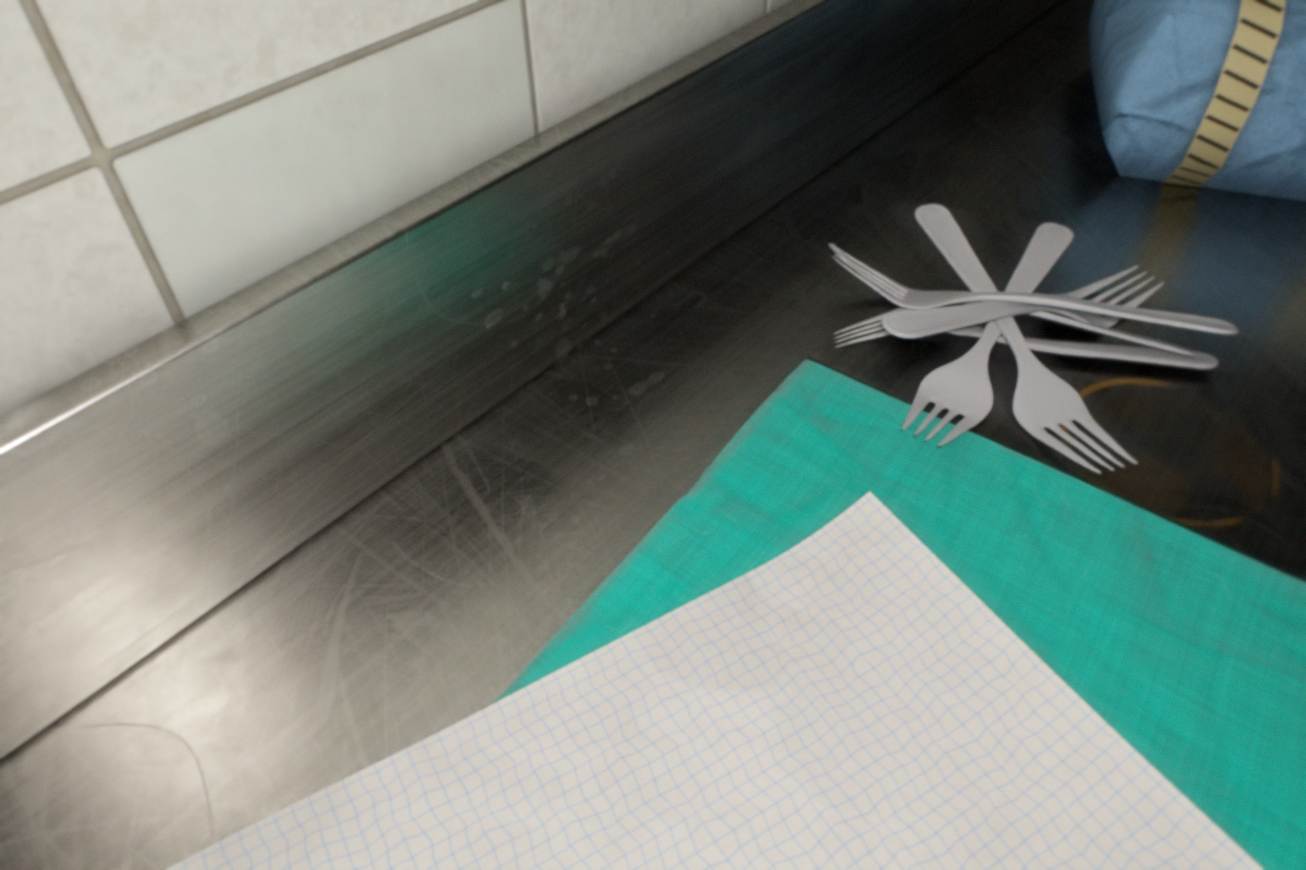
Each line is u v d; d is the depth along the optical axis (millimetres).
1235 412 386
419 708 296
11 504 249
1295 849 261
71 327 255
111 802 276
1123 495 355
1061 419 380
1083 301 390
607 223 392
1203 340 419
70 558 270
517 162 339
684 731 287
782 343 421
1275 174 479
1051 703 283
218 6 245
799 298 444
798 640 309
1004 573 328
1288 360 409
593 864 258
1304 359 409
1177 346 409
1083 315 425
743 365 410
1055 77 606
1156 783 262
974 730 284
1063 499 352
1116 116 485
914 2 512
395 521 350
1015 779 274
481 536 345
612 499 357
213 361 276
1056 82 601
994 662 294
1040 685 286
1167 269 457
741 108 429
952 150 541
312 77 278
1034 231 481
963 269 420
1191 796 272
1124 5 511
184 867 257
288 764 284
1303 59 442
